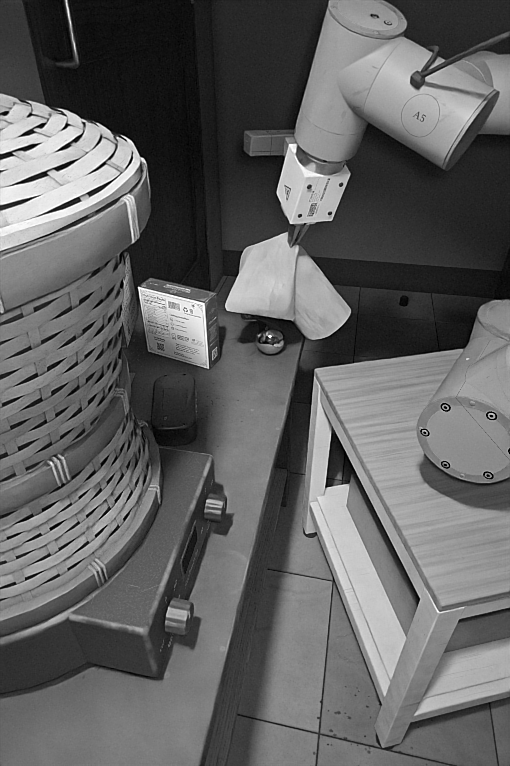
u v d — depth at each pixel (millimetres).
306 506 1156
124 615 427
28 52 862
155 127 1438
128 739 444
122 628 420
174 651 502
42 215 255
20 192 256
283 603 1088
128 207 305
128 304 943
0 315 276
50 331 308
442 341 1890
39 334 302
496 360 548
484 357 578
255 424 764
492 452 562
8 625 404
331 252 2174
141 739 443
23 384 311
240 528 617
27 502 365
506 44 1636
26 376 311
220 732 778
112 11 1116
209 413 785
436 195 1951
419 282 2172
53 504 394
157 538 487
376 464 754
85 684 479
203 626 522
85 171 293
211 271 2139
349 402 868
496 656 853
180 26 1501
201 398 814
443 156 498
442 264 2106
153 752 436
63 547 415
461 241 2034
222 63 1834
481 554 633
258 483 673
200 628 520
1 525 369
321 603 1088
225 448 725
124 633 421
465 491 712
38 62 889
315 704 934
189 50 1593
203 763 443
